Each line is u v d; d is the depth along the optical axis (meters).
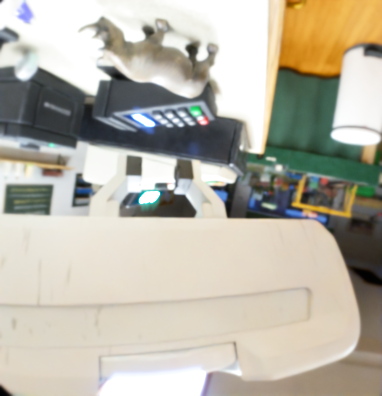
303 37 1.437
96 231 0.101
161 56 0.206
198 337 0.092
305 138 1.850
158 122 0.391
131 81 0.335
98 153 0.596
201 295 0.099
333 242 0.129
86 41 0.264
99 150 0.595
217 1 0.168
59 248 0.093
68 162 2.831
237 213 7.574
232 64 0.269
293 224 0.131
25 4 0.183
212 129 0.500
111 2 0.186
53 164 2.594
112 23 0.194
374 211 6.544
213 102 0.343
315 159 1.813
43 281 0.086
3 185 2.066
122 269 0.096
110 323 0.087
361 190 3.802
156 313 0.093
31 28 0.238
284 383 1.775
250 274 0.109
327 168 1.792
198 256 0.107
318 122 1.853
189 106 0.321
